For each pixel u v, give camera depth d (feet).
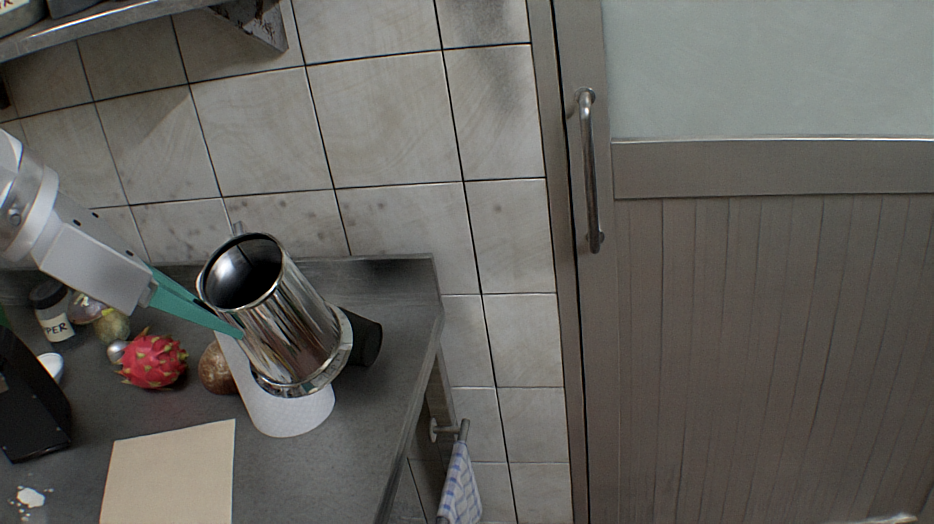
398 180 3.573
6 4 2.687
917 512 4.460
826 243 3.425
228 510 2.808
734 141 3.192
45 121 3.690
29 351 3.157
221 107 3.489
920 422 3.981
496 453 4.541
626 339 3.953
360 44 3.211
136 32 3.313
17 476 3.044
